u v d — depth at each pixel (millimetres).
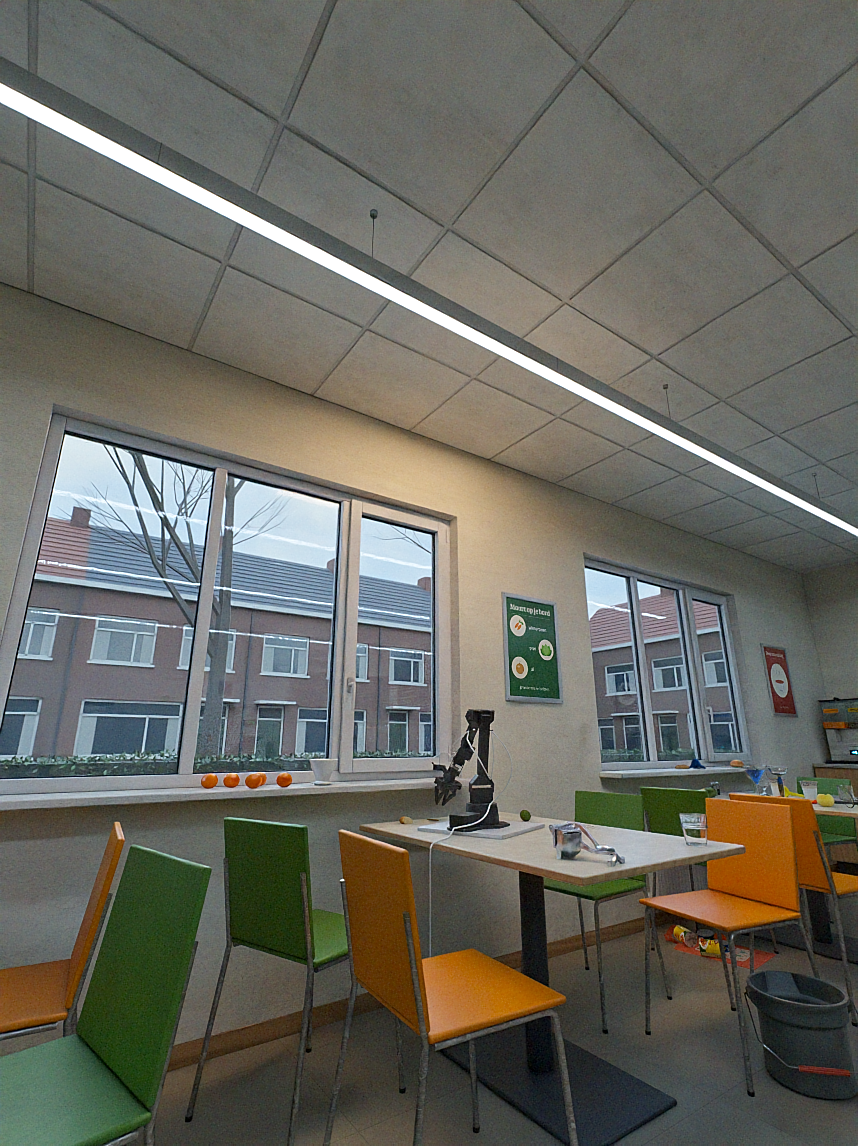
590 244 2022
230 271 2135
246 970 2104
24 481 2075
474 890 2746
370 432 3065
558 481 3854
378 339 2493
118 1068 1046
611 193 1835
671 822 3086
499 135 1660
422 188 1818
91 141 1387
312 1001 2048
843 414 3064
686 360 2632
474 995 1390
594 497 4085
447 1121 1641
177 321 2385
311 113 1602
